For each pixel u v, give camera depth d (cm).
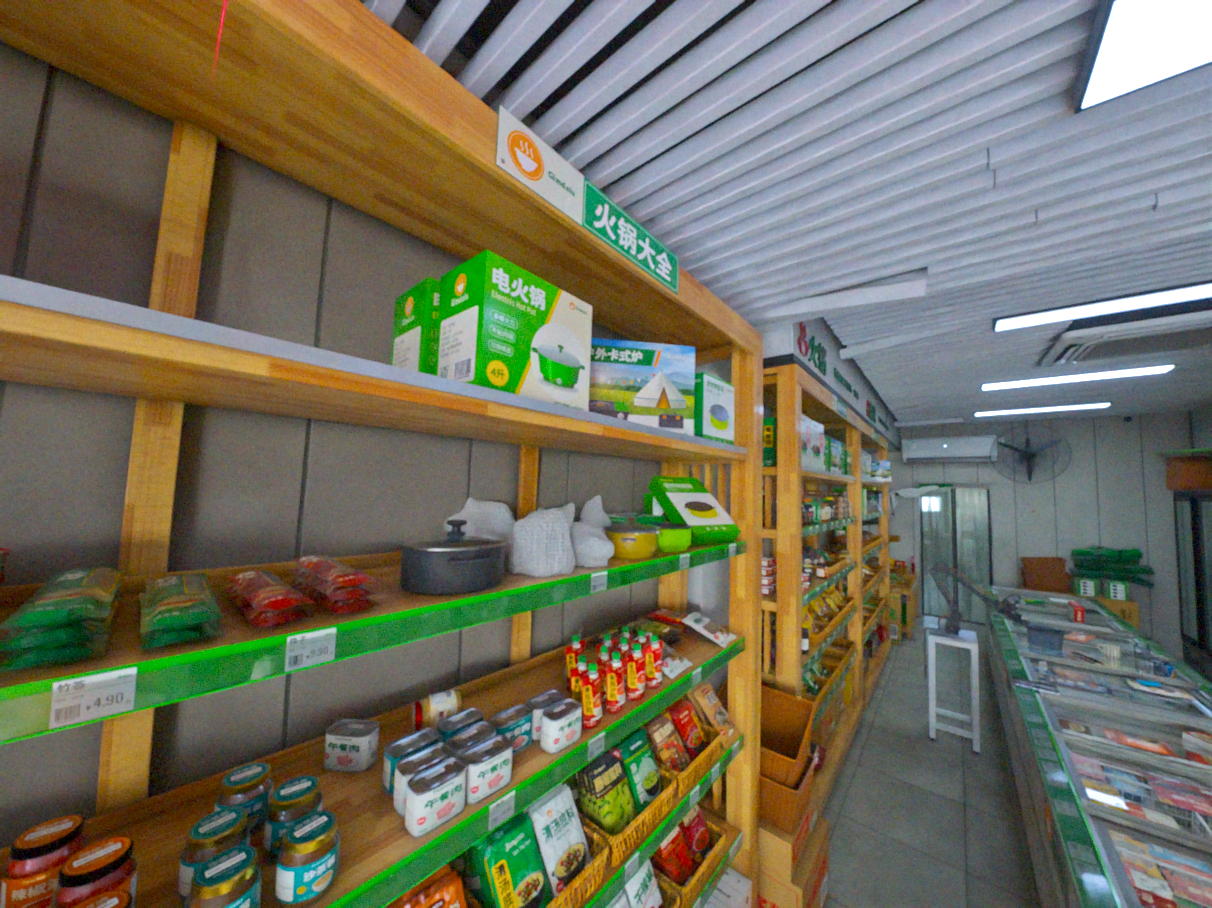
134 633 51.6
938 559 975.8
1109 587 488.0
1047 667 304.8
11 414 62.4
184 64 65.3
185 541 77.2
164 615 48.2
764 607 225.7
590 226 96.7
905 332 273.2
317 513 93.9
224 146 82.8
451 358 84.6
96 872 47.8
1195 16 67.8
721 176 117.5
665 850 137.5
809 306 194.2
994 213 129.7
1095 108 95.9
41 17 58.0
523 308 86.4
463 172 88.1
